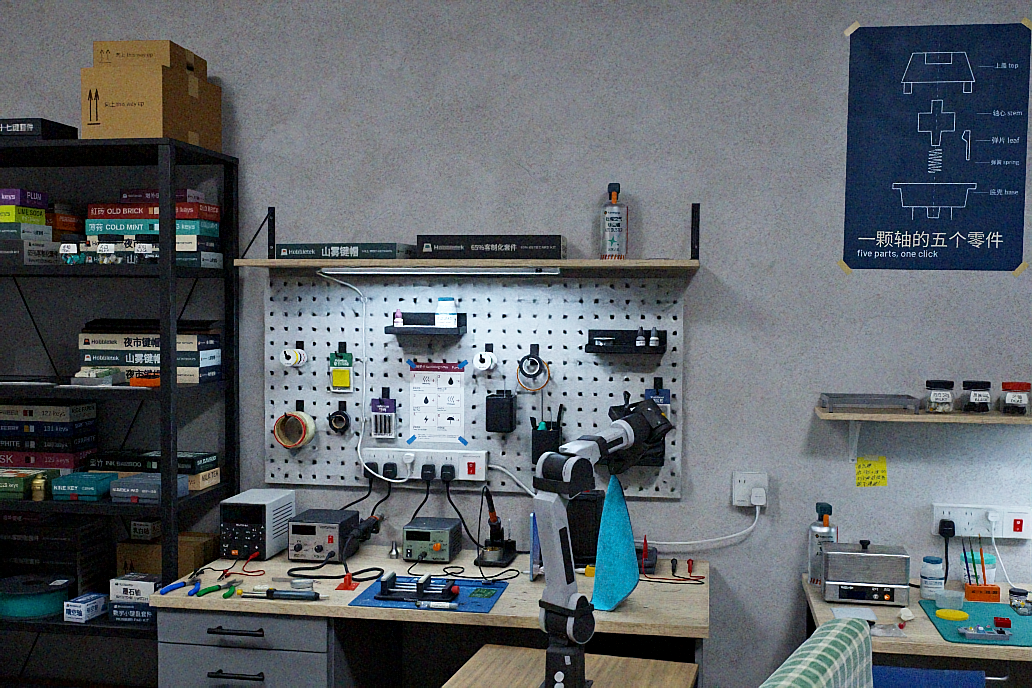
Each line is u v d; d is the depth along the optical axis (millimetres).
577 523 2750
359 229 2983
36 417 2991
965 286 2727
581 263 2665
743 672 2860
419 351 2948
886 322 2762
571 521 2753
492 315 2910
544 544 2052
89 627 2719
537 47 2880
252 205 3032
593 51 2856
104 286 3117
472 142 2920
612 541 2383
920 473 2764
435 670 3001
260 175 3024
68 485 2748
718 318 2832
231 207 2993
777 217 2796
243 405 3062
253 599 2452
